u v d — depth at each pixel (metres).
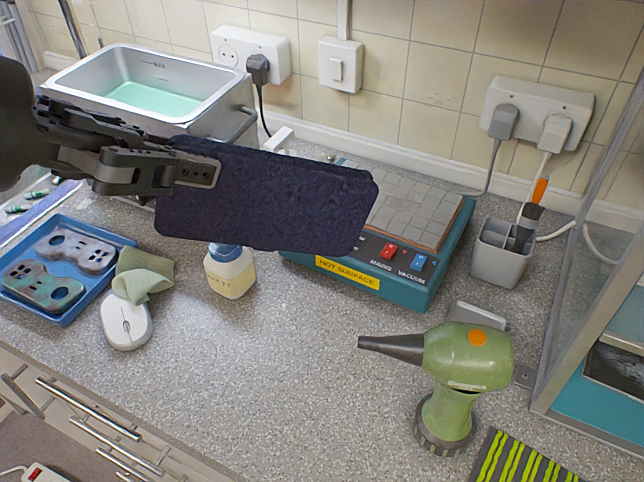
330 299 0.707
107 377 0.626
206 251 0.777
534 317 0.680
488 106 0.735
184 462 0.829
